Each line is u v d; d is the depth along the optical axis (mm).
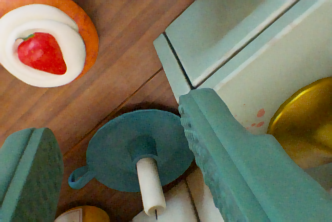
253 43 215
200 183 415
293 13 205
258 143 70
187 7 307
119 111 357
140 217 454
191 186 422
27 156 83
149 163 350
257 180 59
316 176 294
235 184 61
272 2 222
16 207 67
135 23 305
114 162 391
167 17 308
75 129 358
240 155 67
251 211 54
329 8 200
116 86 338
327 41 213
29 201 73
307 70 223
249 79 217
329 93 228
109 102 348
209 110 87
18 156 83
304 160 259
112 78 332
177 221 407
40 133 94
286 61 215
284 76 222
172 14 307
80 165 389
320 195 54
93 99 342
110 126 351
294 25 202
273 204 54
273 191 56
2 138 346
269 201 54
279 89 228
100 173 384
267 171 61
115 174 398
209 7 275
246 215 54
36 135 93
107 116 360
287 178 59
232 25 238
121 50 317
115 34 307
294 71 221
